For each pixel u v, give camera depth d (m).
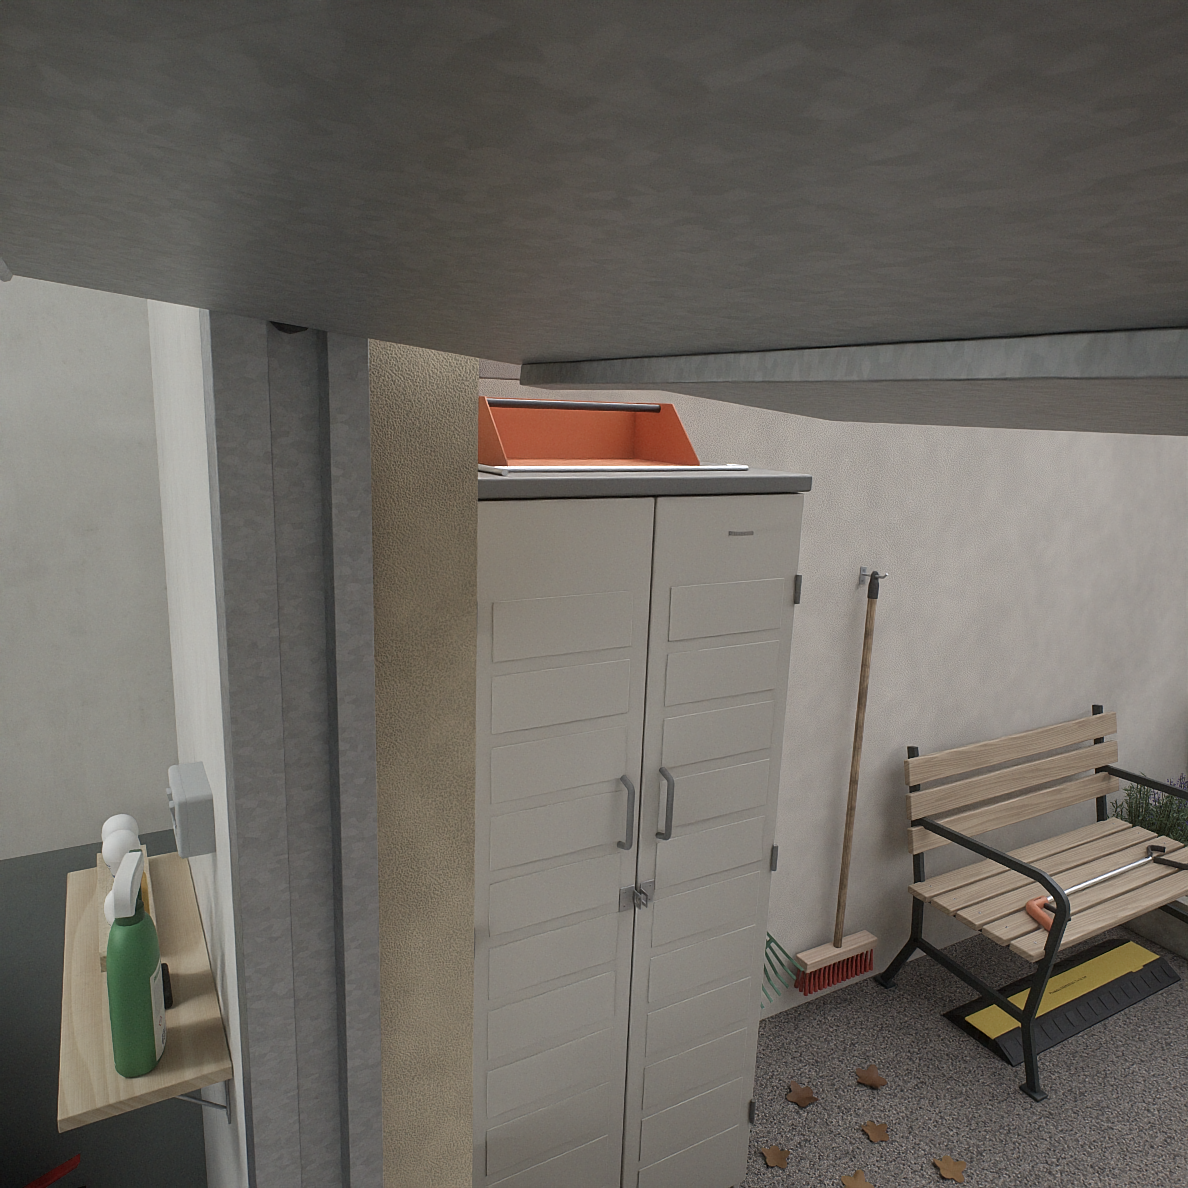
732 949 1.909
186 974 1.337
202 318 0.854
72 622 1.582
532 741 1.552
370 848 1.001
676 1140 1.945
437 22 0.183
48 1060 1.713
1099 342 0.399
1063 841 3.052
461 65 0.202
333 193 0.331
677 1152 1.958
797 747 2.561
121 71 0.233
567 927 1.674
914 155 0.221
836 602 2.520
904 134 0.209
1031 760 3.165
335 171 0.301
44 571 1.545
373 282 0.525
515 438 1.884
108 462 1.560
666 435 1.914
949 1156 2.238
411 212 0.345
